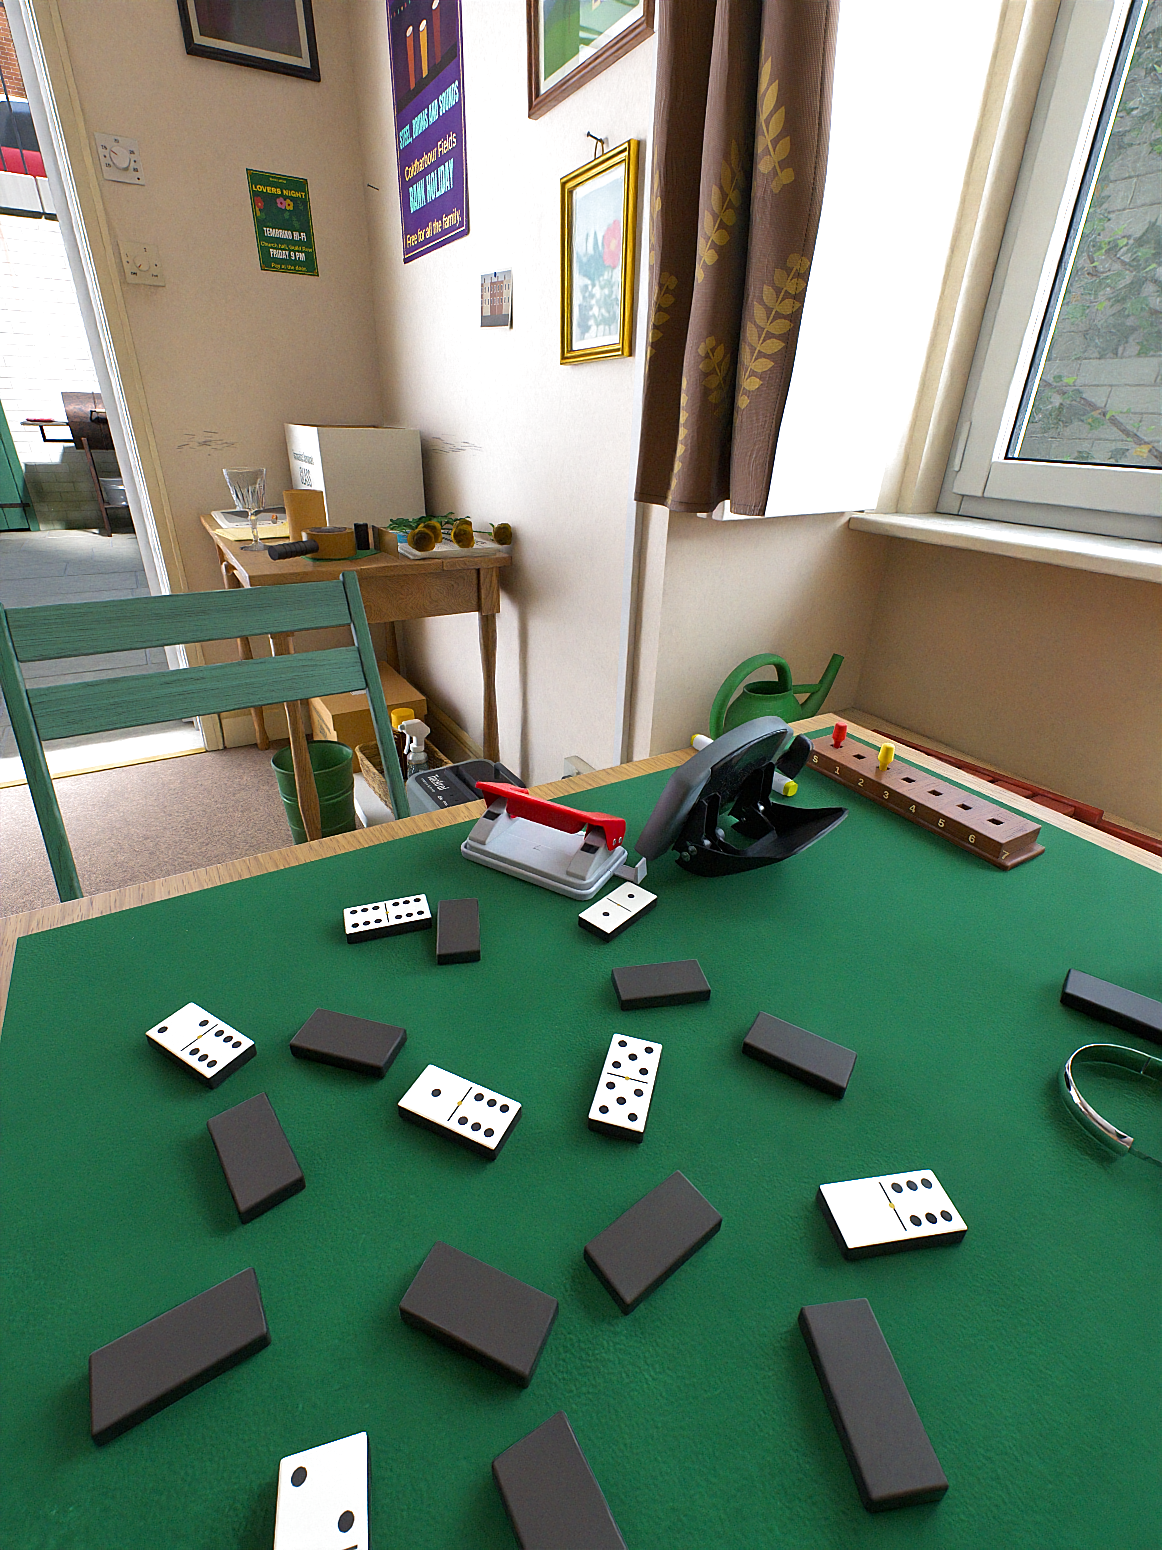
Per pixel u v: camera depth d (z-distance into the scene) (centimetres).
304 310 193.3
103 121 159.9
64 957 39.6
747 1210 28.0
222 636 87.7
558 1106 32.0
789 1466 21.2
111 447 557.4
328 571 136.1
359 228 192.1
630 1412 22.3
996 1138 31.2
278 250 185.1
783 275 75.4
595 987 38.7
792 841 46.6
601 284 110.6
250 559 142.4
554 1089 32.8
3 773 209.3
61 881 79.0
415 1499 20.3
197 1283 25.2
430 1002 37.4
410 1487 20.6
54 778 206.6
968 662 129.3
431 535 145.6
